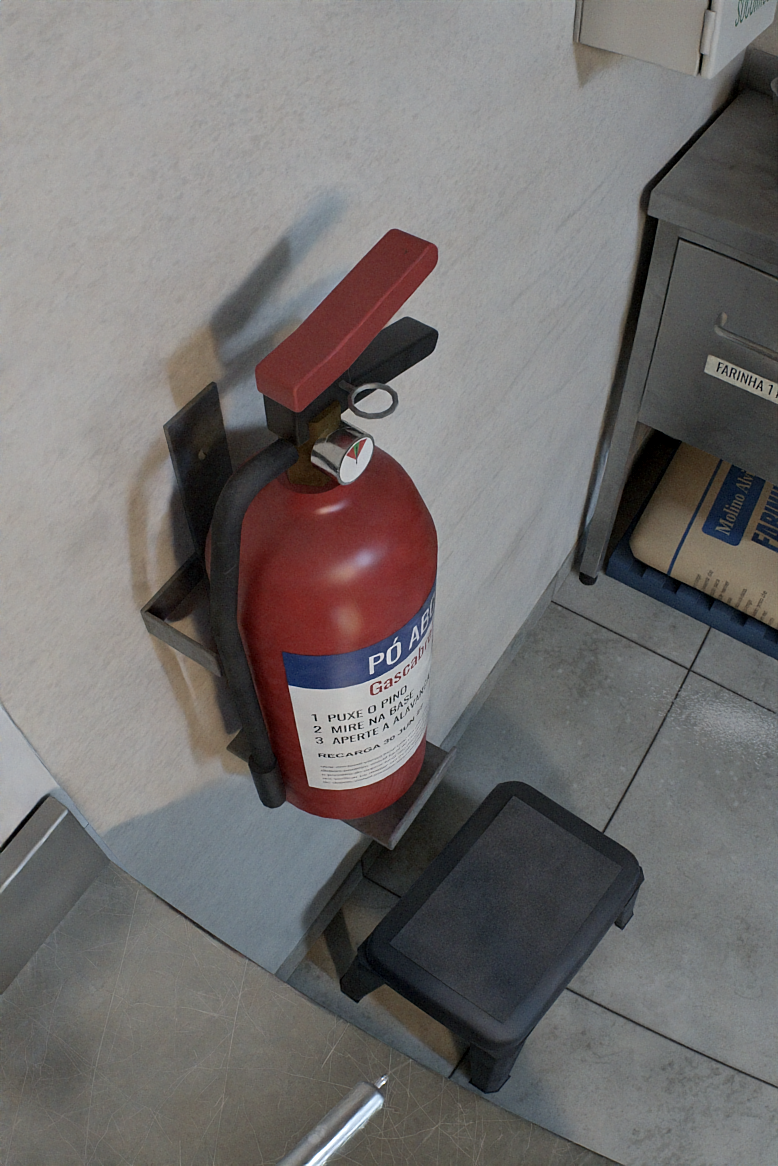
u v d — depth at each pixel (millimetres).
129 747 636
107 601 538
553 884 1206
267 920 1137
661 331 1291
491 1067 1152
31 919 548
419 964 1140
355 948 1410
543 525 1475
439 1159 492
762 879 1458
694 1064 1266
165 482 538
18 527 440
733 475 1783
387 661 547
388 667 553
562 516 1575
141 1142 493
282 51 434
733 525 1704
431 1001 1115
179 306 473
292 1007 557
